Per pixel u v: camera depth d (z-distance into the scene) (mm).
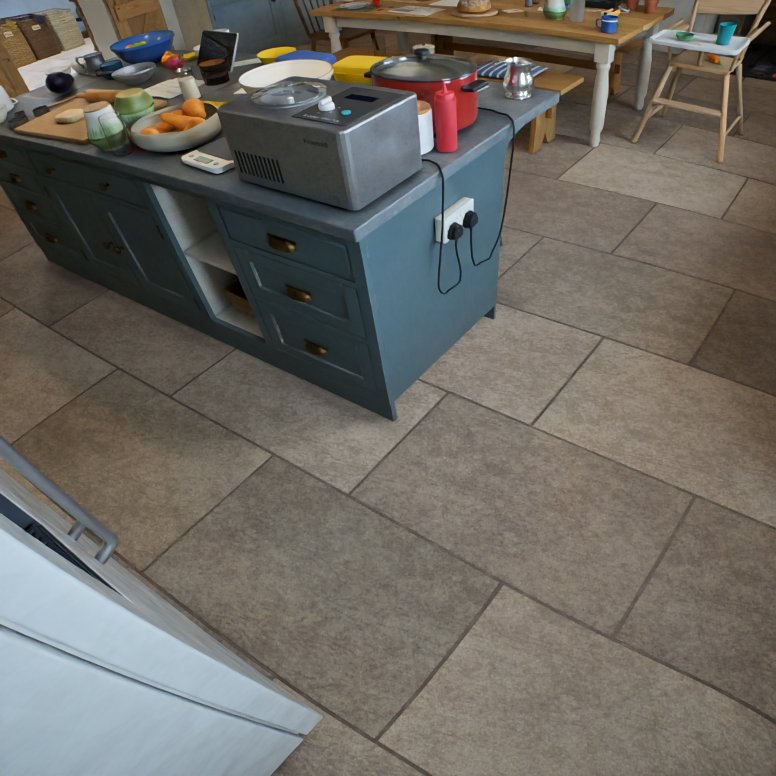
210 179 1573
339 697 1423
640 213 2830
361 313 1631
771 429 1875
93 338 2517
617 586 1566
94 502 1910
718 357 2121
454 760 1285
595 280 2495
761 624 1432
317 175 1343
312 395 2165
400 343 1805
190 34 4833
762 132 3423
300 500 1848
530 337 2281
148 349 2432
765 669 1352
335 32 3754
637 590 1551
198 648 756
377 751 1316
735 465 1795
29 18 6528
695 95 3887
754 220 2725
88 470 2007
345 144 1231
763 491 1718
